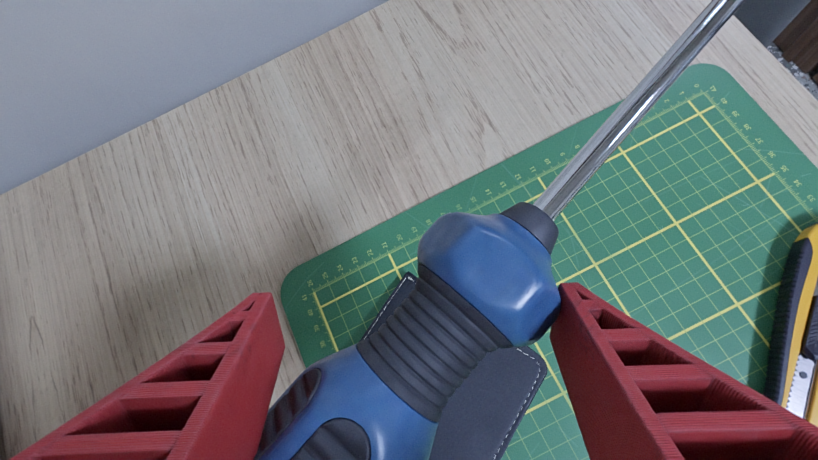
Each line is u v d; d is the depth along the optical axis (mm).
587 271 241
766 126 251
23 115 328
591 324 79
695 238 238
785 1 619
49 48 295
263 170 292
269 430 83
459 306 82
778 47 1227
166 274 280
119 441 59
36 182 315
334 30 318
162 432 60
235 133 304
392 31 310
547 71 284
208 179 296
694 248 237
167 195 297
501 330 82
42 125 341
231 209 287
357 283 258
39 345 278
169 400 67
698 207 243
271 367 90
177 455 57
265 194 287
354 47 311
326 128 295
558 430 221
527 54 289
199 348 76
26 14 273
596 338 76
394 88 296
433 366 83
